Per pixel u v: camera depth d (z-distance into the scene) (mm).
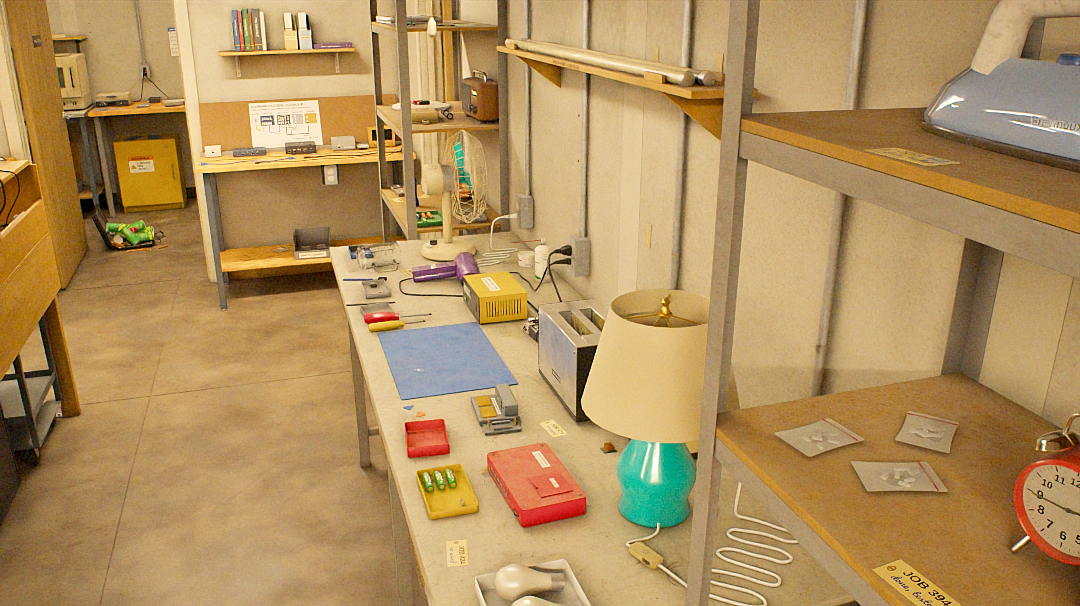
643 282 2142
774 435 977
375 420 3730
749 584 1333
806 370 1495
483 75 3467
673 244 1909
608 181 2293
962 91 744
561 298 2576
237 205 5387
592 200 2425
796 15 1405
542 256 2677
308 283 5466
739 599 1300
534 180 2944
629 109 2106
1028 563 749
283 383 4078
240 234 5454
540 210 2915
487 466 1649
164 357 4362
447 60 4782
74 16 6957
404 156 3112
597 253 2433
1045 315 995
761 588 1324
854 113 914
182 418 3737
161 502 3116
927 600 705
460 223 3320
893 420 1009
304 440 3561
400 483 1612
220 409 3821
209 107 5092
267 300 5168
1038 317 1005
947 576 735
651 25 1935
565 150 2600
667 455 1443
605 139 2280
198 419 3730
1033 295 1009
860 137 762
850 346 1368
